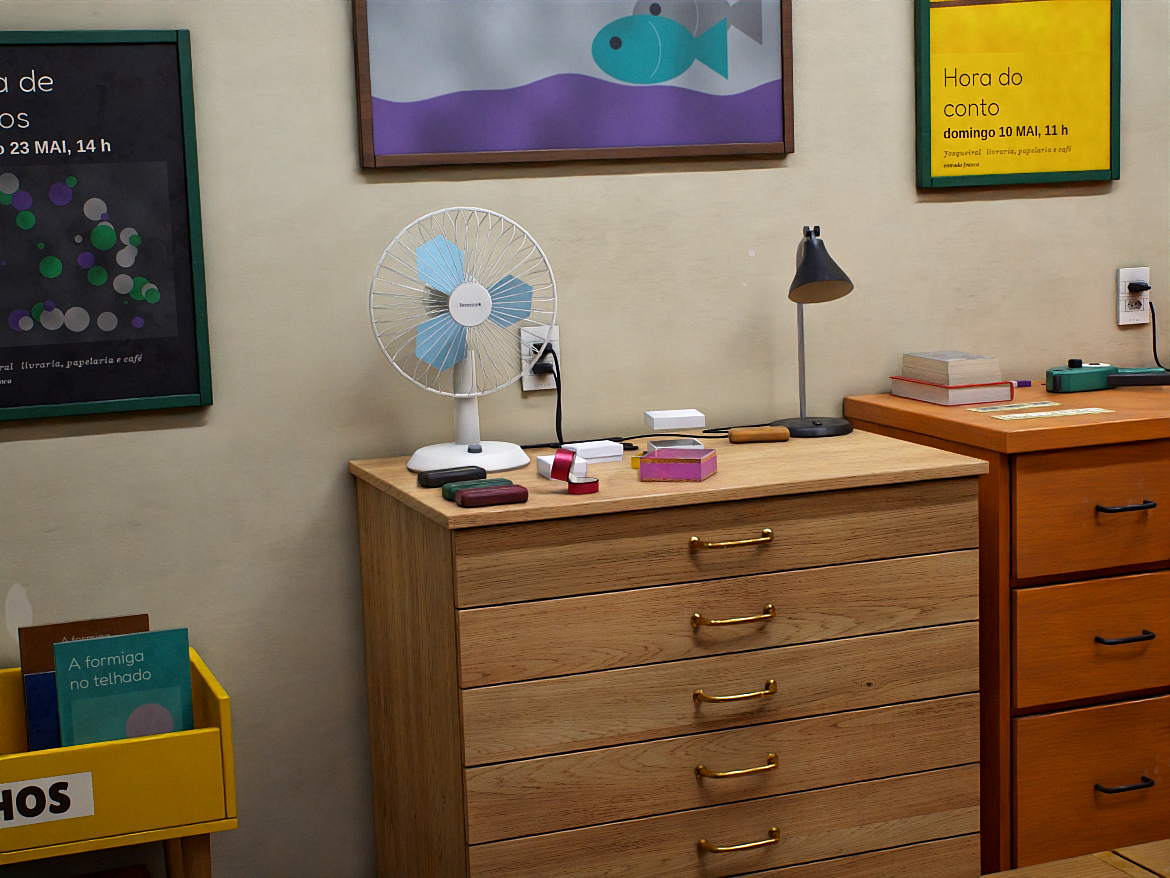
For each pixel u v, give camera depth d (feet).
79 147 10.500
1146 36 12.932
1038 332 12.915
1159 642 11.282
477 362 11.532
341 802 11.566
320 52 10.970
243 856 11.390
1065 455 10.888
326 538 11.333
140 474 10.900
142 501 10.922
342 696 11.487
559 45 11.404
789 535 10.165
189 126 10.677
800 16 12.009
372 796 11.632
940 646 10.584
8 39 10.283
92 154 10.529
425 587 10.081
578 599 9.778
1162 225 13.165
